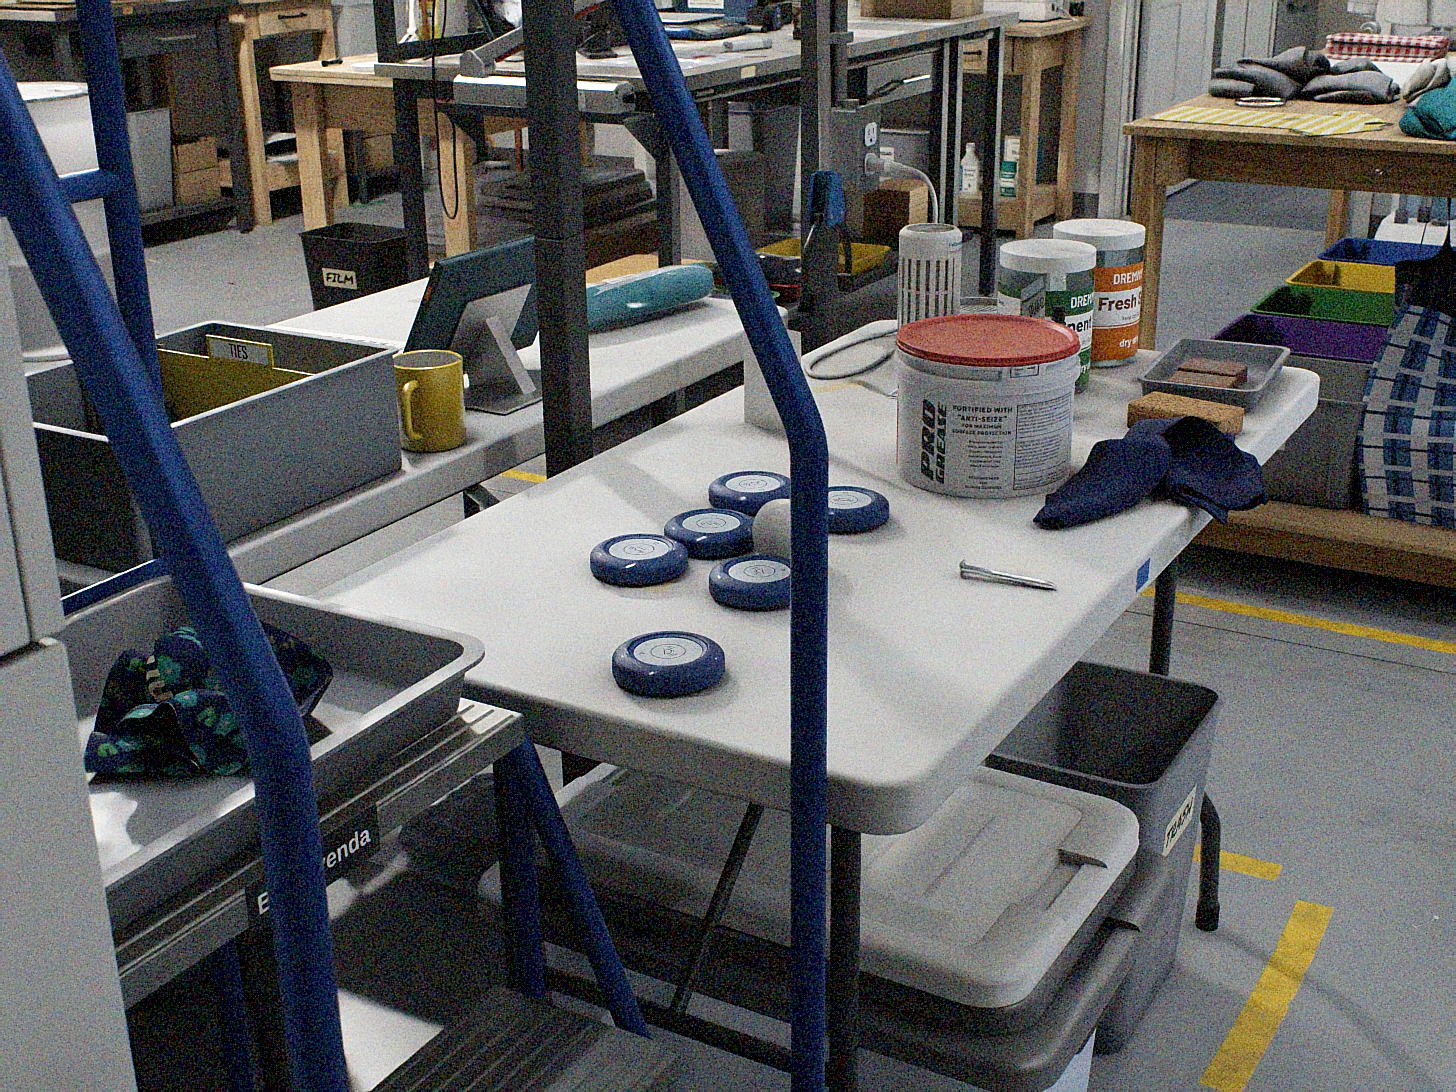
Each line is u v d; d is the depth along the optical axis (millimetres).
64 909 696
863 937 1660
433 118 5046
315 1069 784
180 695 1192
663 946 1762
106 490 1570
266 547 1684
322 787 1169
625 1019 1359
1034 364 1713
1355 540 3289
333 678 1353
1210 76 7723
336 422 1768
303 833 745
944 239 2127
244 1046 1639
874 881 1751
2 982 675
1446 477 3280
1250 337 3979
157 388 1415
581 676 1383
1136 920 1796
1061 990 1684
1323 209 7214
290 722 732
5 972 676
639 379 2206
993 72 5526
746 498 1712
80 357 708
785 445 1929
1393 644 3209
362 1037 2166
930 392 1746
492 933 2374
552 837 1336
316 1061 783
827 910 1702
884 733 1285
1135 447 1754
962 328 1833
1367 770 2767
